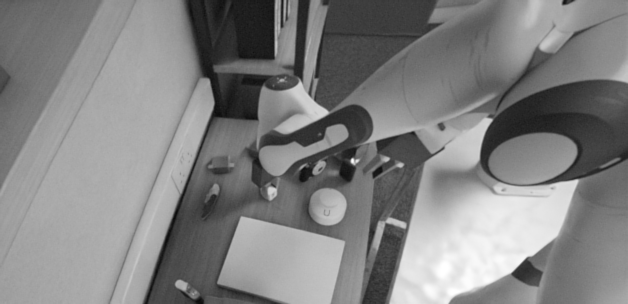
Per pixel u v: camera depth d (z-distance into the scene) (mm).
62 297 552
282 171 593
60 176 482
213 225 912
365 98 417
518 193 865
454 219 877
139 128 665
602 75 275
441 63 337
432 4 2011
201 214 928
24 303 466
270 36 782
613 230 372
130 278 718
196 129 880
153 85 674
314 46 1195
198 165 983
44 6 204
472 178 907
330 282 804
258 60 850
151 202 771
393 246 1741
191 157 884
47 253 494
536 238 830
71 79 187
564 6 316
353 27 2221
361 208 871
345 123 443
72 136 485
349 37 2268
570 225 410
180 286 776
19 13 205
